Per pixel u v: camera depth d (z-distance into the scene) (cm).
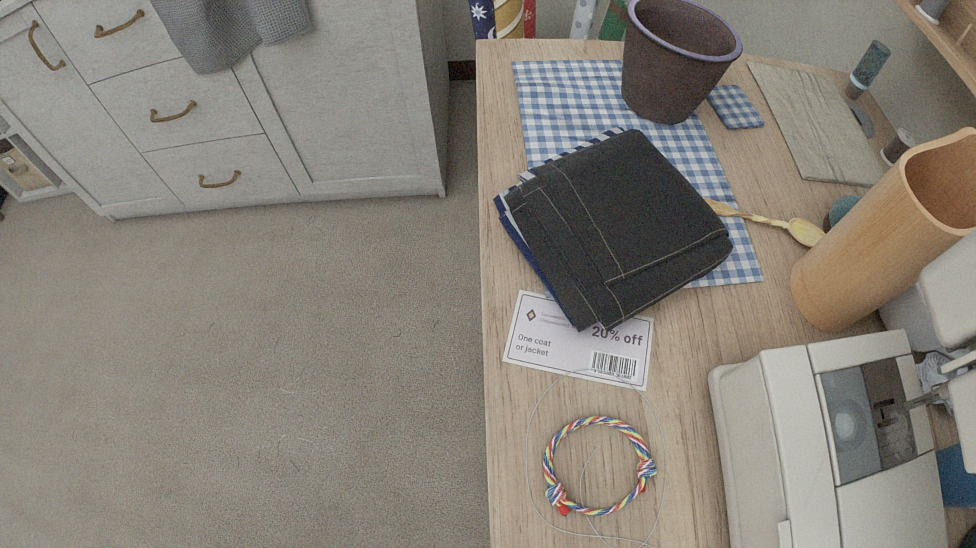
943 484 22.2
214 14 66.2
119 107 83.6
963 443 11.3
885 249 24.1
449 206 130.4
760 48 81.6
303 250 123.2
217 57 74.7
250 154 105.9
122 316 111.8
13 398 94.9
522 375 32.2
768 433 22.0
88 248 123.6
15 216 131.9
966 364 12.2
